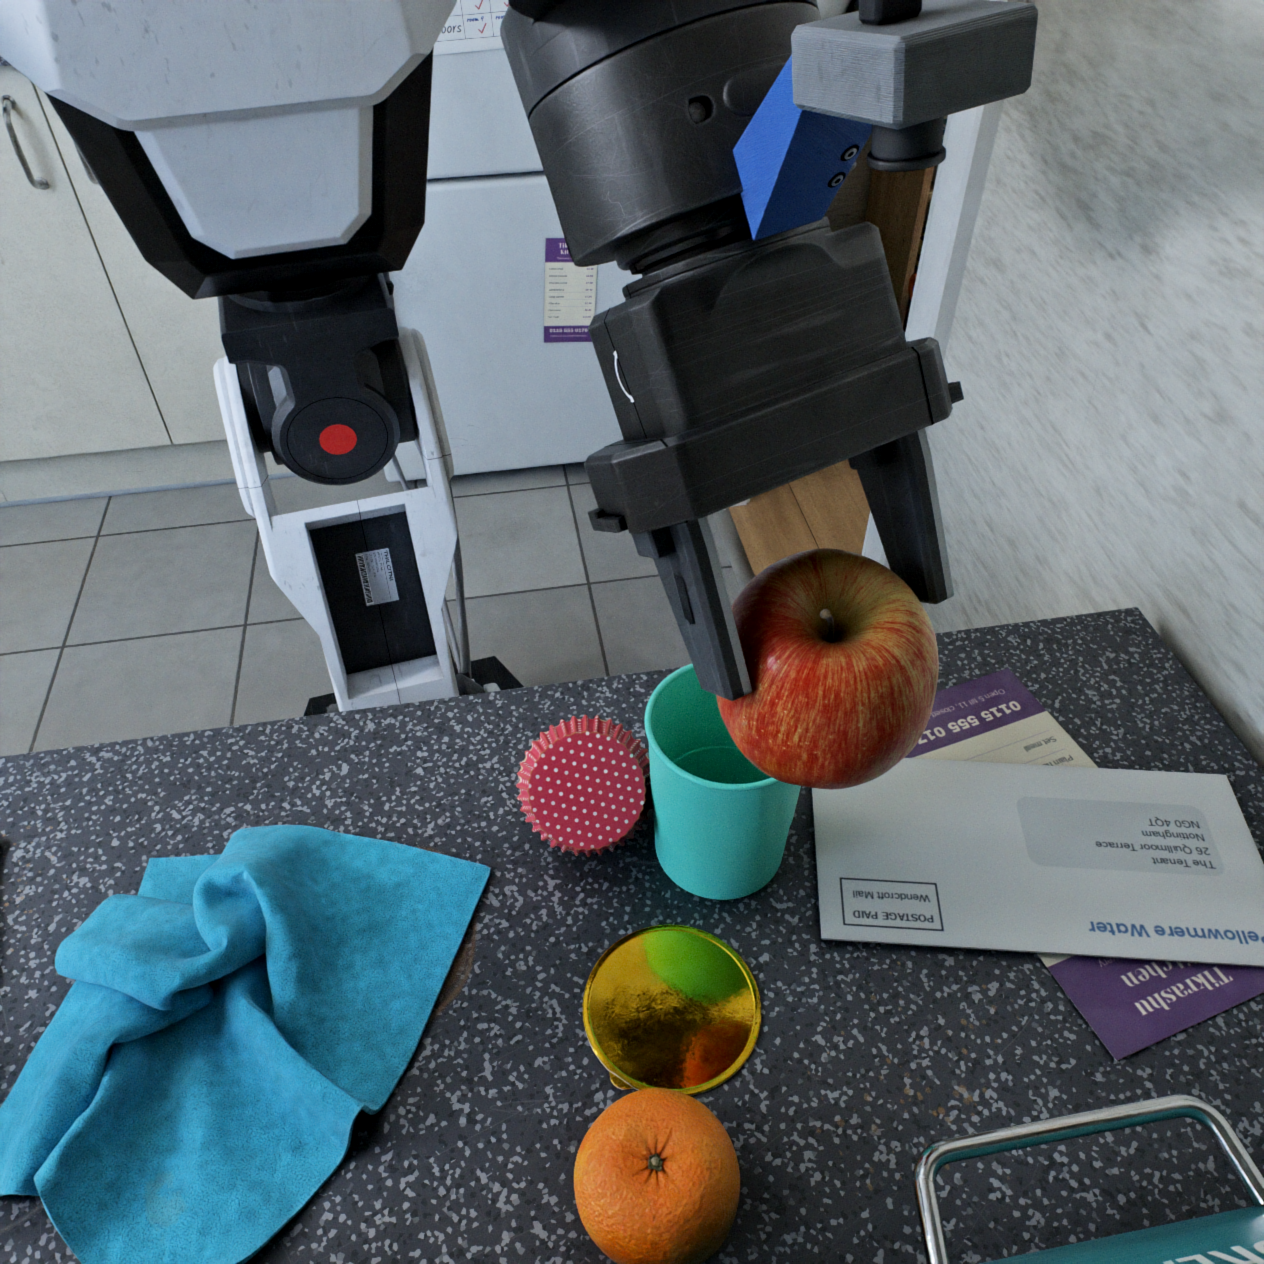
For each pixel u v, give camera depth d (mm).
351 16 605
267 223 683
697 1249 359
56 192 1736
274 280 741
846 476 2267
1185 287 591
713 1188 365
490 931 485
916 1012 456
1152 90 598
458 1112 427
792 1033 450
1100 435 692
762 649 321
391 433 860
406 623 927
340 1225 397
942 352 904
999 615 867
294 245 702
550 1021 454
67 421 2027
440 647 886
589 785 474
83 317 1890
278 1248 391
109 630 1933
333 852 514
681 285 280
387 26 614
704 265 282
